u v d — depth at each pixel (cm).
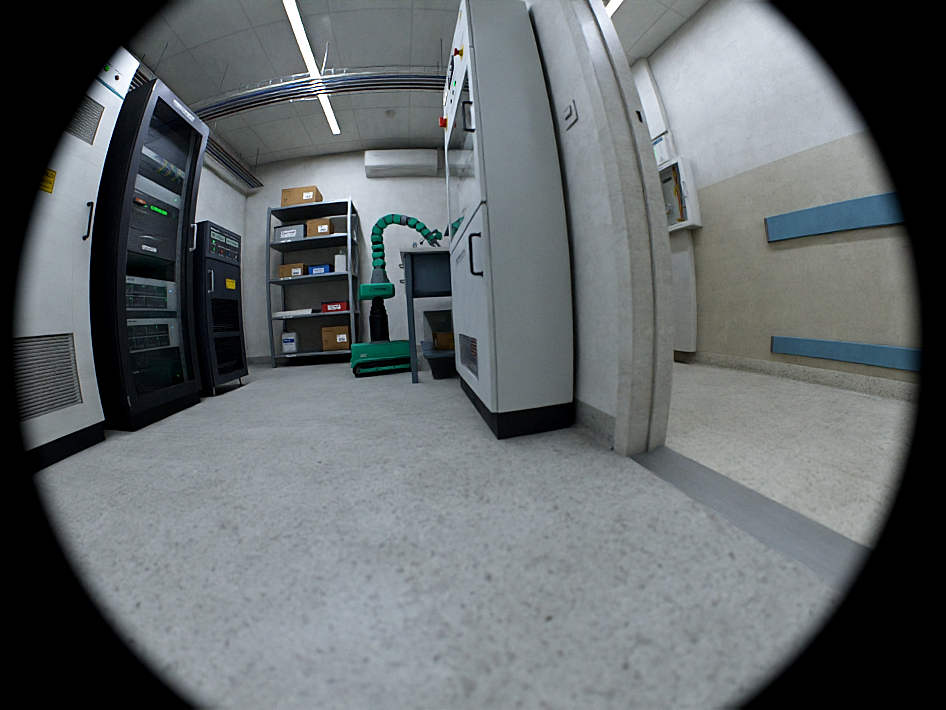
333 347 289.1
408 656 23.2
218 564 32.0
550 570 37.4
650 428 70.7
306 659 20.2
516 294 87.8
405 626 28.0
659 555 35.0
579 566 37.1
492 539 46.5
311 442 91.3
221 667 14.6
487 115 80.5
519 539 45.8
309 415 121.1
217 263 152.8
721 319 151.5
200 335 143.1
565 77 74.1
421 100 228.0
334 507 55.8
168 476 54.9
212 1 61.6
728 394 104.9
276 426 105.2
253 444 85.8
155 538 31.6
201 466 64.8
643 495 52.5
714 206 141.9
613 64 59.2
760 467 48.5
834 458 37.5
